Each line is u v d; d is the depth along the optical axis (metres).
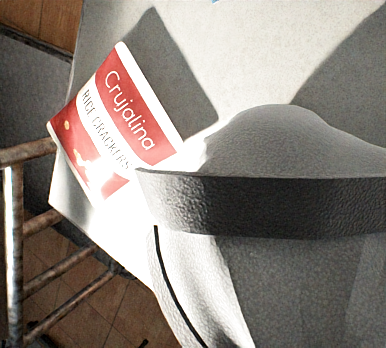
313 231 0.131
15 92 1.146
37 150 0.600
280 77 0.253
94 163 0.334
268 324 0.131
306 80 0.244
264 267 0.137
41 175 1.217
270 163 0.167
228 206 0.131
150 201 0.156
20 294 0.725
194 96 0.293
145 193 0.166
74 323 2.003
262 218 0.131
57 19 1.340
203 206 0.133
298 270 0.142
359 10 0.216
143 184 0.158
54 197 0.441
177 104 0.304
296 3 0.232
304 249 0.145
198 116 0.297
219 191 0.129
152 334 1.660
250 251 0.138
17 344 0.796
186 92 0.296
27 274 2.106
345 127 0.241
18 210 0.620
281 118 0.192
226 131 0.190
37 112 1.120
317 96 0.244
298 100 0.251
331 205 0.128
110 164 0.325
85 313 1.908
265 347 0.129
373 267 0.137
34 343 2.170
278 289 0.136
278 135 0.175
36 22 1.402
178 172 0.134
